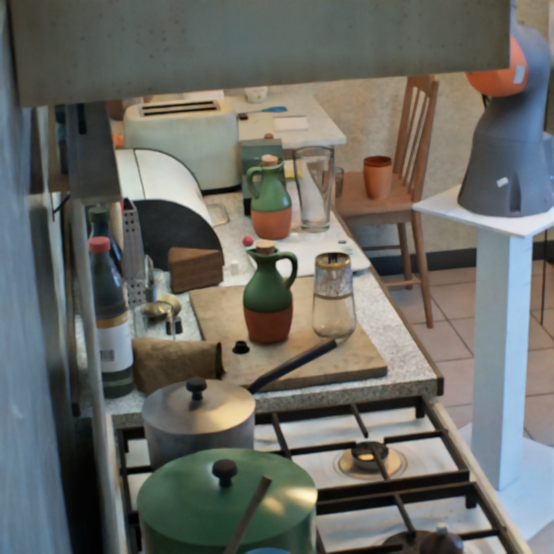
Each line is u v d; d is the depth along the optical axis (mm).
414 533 1642
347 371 2033
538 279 4680
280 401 2007
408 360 2102
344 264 2064
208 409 1762
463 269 4794
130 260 2303
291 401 2010
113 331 1960
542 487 3342
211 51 1171
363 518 1748
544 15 4496
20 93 1153
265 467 1575
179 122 2837
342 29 1185
